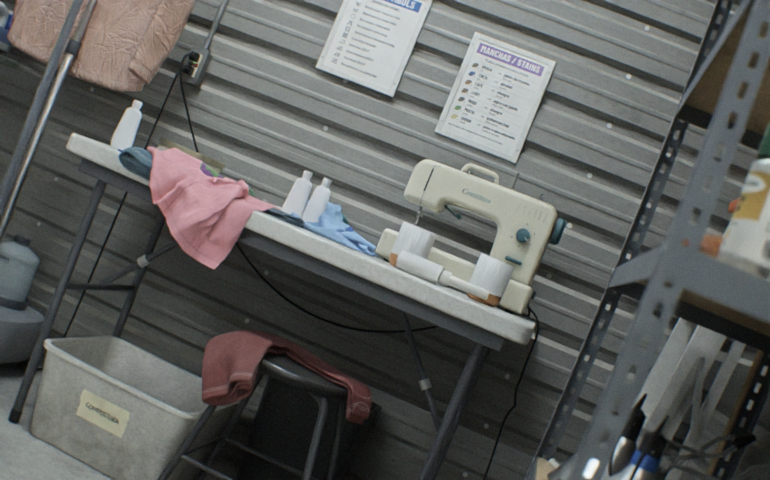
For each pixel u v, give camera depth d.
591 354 1.926
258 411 2.469
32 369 2.295
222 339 2.151
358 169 2.746
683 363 2.098
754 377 1.867
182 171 2.172
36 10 2.605
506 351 2.645
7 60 2.790
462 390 2.154
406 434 2.676
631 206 2.613
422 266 2.153
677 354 2.451
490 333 2.077
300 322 2.746
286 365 2.104
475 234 2.680
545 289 2.638
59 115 2.920
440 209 2.450
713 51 1.495
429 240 2.237
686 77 2.609
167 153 2.339
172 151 2.361
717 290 1.026
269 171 2.792
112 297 2.851
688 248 1.032
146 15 2.573
